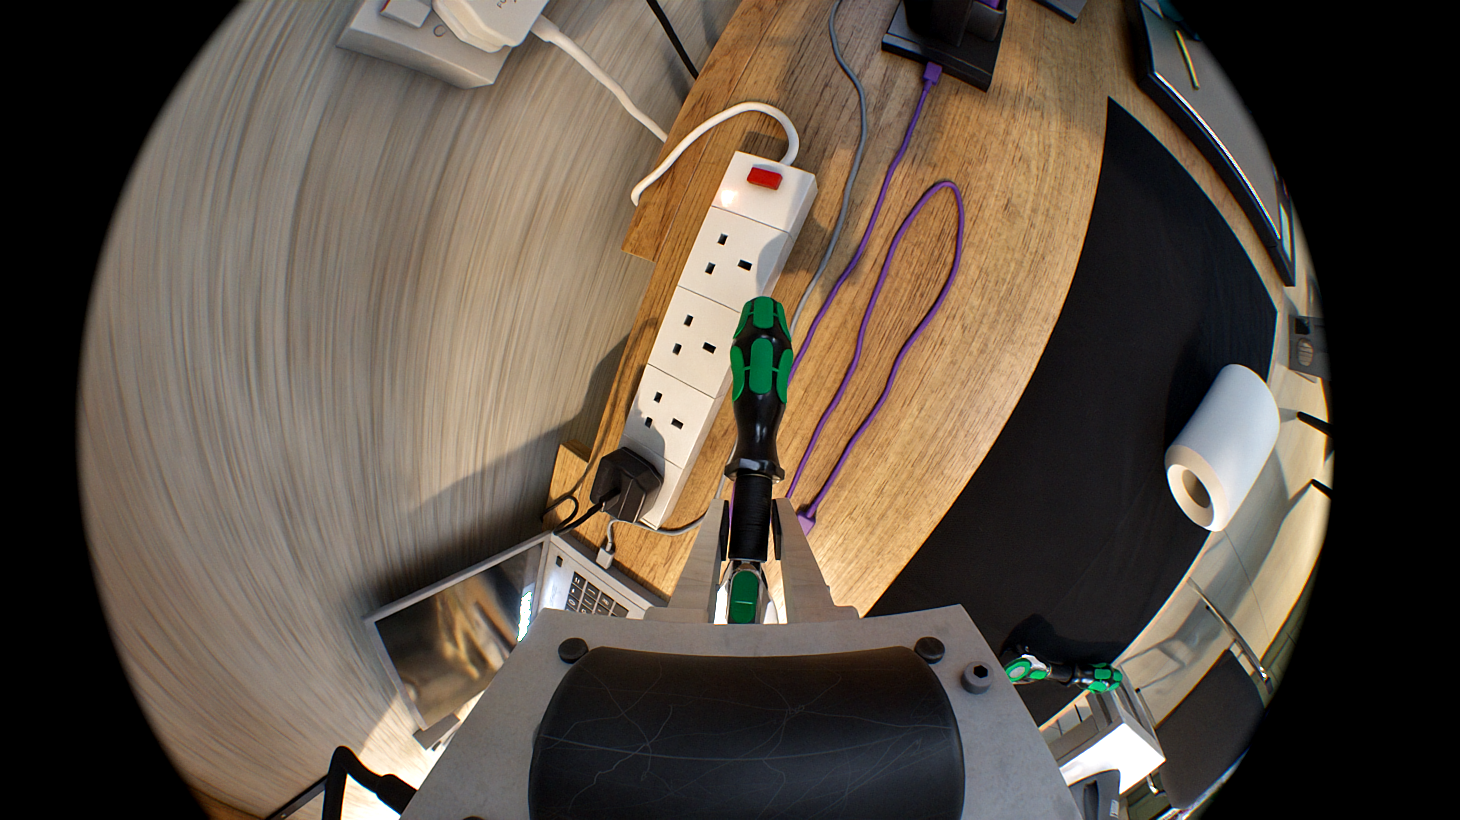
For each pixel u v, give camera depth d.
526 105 0.158
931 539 0.245
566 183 0.229
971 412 0.217
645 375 0.271
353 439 0.169
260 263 0.072
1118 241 0.133
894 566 0.262
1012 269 0.182
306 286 0.103
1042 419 0.195
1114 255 0.139
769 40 0.193
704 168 0.244
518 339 0.278
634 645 0.063
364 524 0.196
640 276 0.392
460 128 0.133
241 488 0.092
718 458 0.297
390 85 0.081
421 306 0.180
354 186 0.101
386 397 0.184
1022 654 0.203
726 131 0.230
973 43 0.125
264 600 0.109
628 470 0.262
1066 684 0.183
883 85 0.177
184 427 0.050
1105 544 0.181
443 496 0.272
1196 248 0.085
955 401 0.220
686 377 0.260
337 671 0.181
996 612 0.232
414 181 0.131
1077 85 0.101
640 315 0.293
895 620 0.062
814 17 0.172
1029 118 0.138
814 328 0.244
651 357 0.266
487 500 0.335
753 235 0.219
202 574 0.060
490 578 0.312
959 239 0.190
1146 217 0.111
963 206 0.185
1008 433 0.208
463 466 0.283
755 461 0.155
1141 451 0.156
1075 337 0.171
